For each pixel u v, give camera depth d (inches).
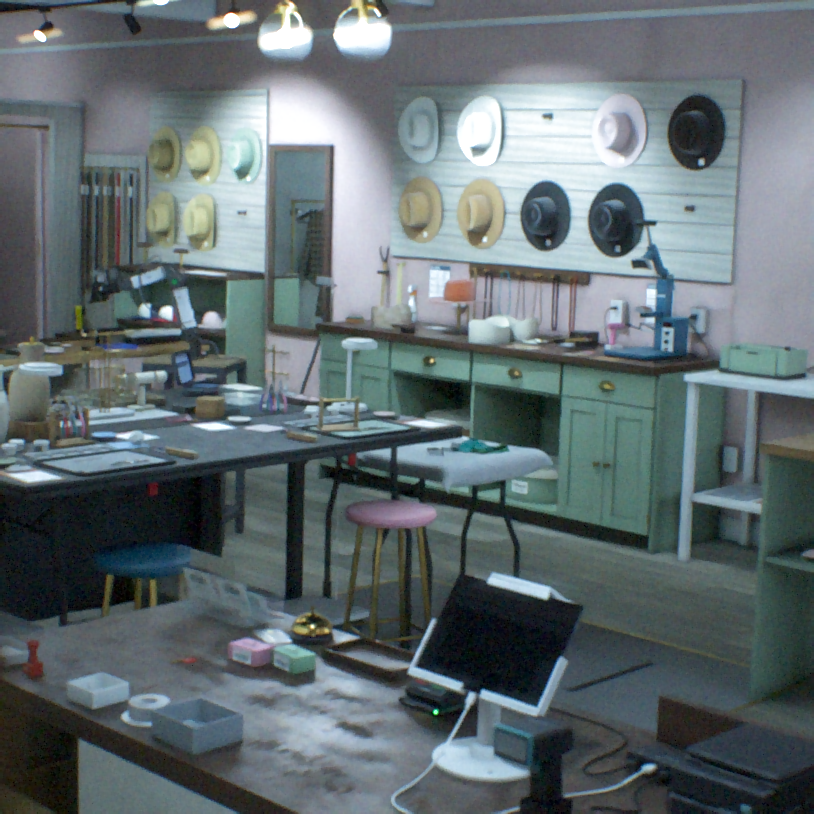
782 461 218.16
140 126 442.45
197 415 228.60
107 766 100.33
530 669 92.65
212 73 418.55
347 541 307.91
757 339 309.74
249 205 411.47
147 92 438.87
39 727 120.00
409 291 367.77
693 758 83.87
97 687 106.58
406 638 216.02
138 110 442.46
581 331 330.70
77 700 104.05
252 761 94.91
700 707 97.91
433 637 98.12
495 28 349.30
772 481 216.94
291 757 95.74
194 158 419.68
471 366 332.32
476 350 328.81
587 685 225.27
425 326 362.12
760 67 303.92
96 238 457.00
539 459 245.92
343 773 93.45
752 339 310.53
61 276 462.54
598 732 101.56
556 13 337.13
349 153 384.98
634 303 329.61
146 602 246.13
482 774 93.12
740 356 295.08
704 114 312.28
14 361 286.95
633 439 304.30
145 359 298.73
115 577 253.61
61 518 244.80
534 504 326.61
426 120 362.41
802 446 213.32
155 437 210.39
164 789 96.21
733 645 246.44
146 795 97.60
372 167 379.88
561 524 322.31
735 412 314.74
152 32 434.97
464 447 248.13
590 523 317.03
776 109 302.31
